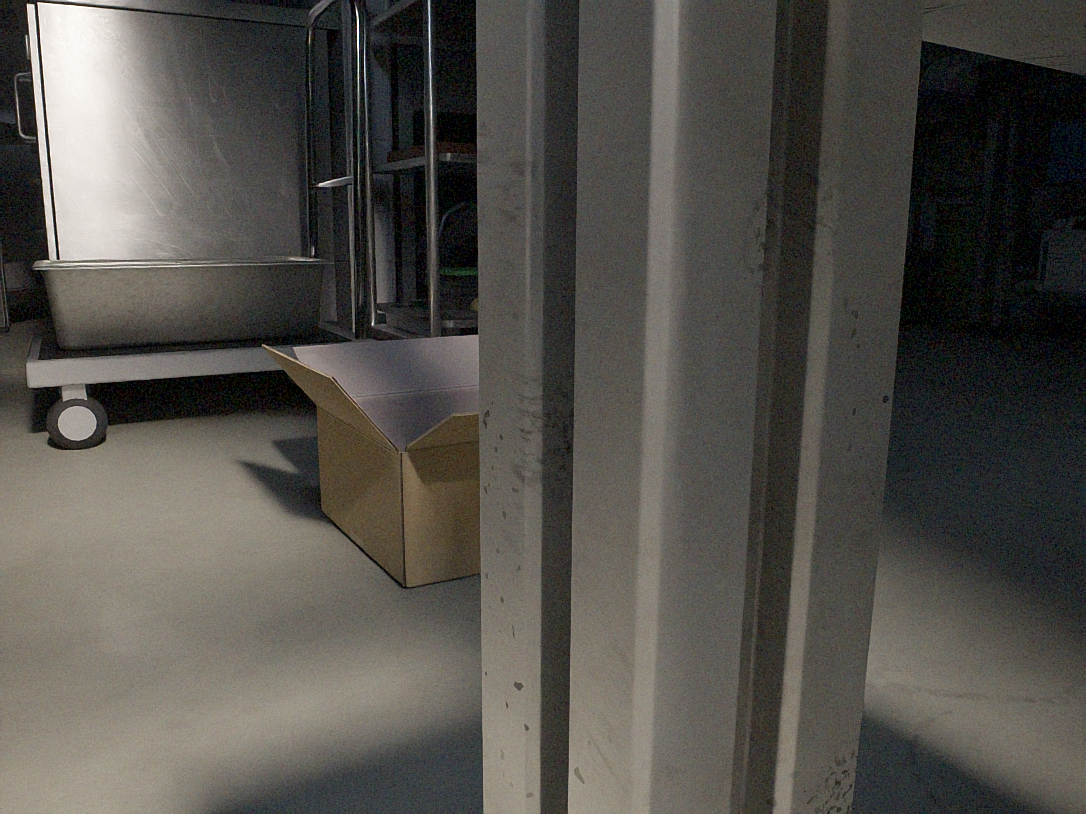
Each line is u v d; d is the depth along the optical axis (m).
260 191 2.076
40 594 0.918
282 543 1.078
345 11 2.063
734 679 0.102
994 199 3.171
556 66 0.102
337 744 0.657
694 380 0.090
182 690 0.731
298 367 0.981
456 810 0.583
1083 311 3.588
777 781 0.113
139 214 1.957
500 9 0.106
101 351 1.536
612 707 0.100
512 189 0.108
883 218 0.101
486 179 0.113
